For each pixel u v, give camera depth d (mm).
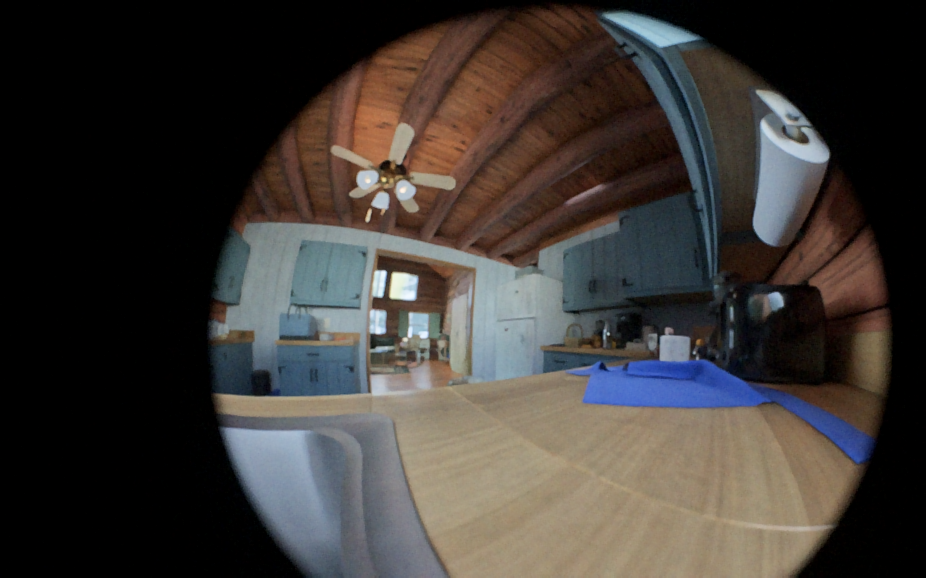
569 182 1699
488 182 1673
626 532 52
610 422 158
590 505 68
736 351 285
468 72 490
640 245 1288
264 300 897
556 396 236
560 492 77
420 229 2425
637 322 1745
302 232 1175
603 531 54
